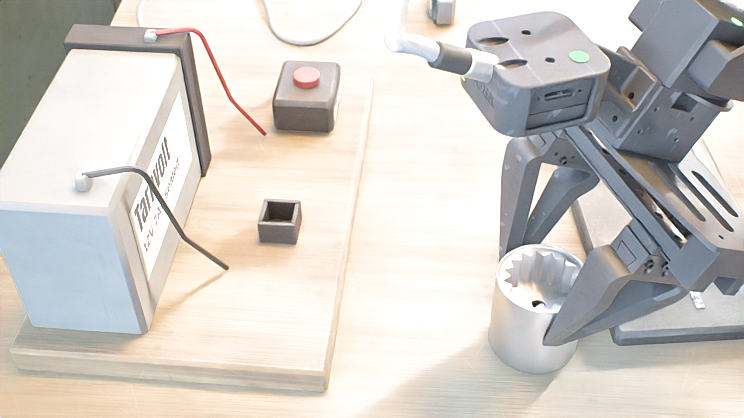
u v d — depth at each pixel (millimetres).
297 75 605
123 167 434
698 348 501
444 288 535
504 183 479
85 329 489
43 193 433
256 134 611
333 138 606
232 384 485
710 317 501
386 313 522
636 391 481
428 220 575
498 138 632
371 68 693
